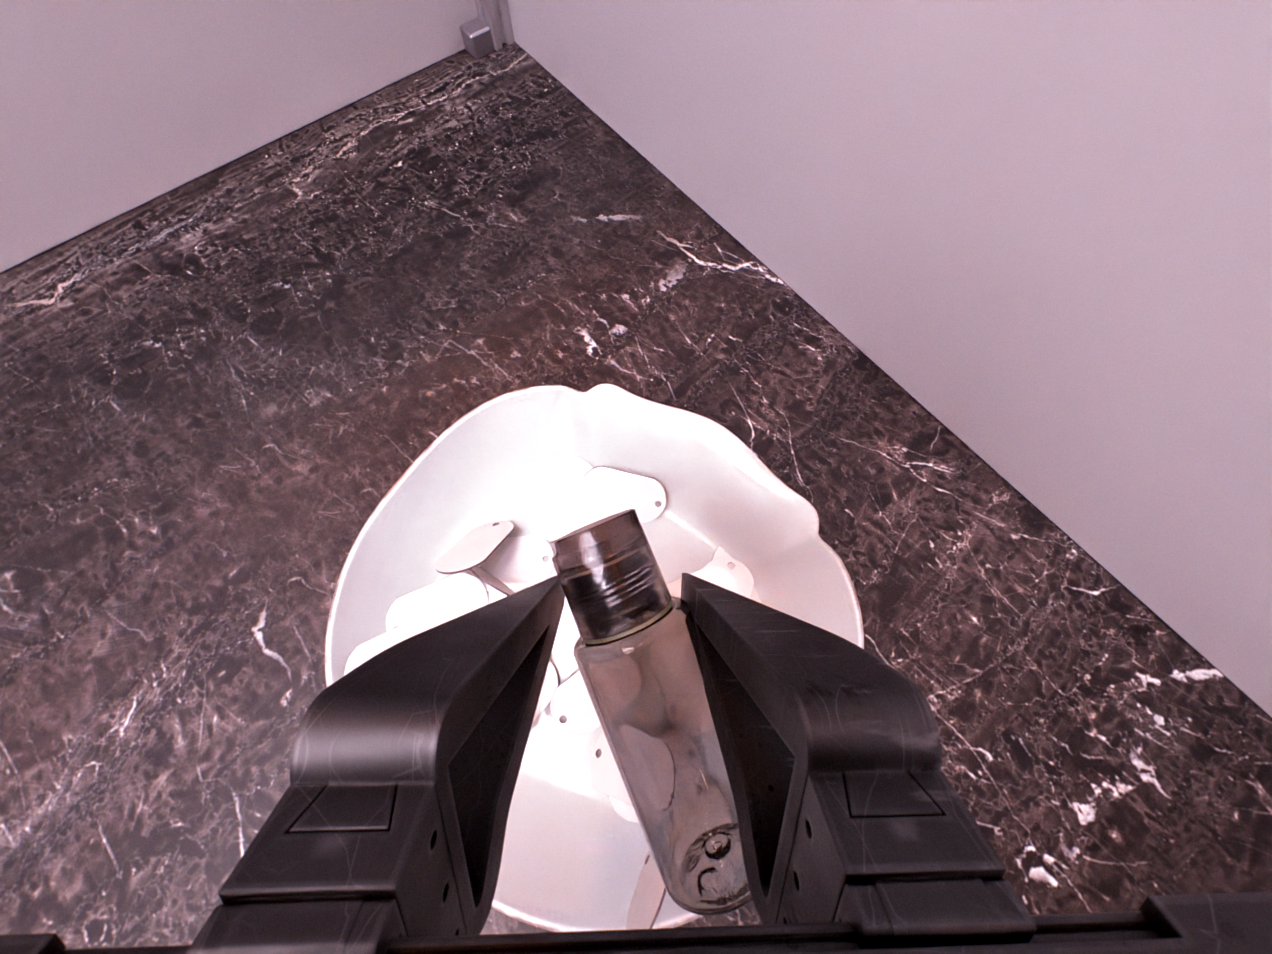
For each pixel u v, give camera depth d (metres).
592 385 0.310
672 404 0.308
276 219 0.344
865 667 0.076
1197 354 0.188
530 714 0.110
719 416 0.306
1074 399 0.235
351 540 0.274
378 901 0.052
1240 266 0.164
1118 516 0.255
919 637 0.267
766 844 0.088
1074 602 0.276
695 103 0.302
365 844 0.056
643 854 0.215
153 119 0.316
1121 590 0.279
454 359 0.313
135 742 0.239
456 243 0.343
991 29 0.175
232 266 0.330
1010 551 0.284
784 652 0.082
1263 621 0.231
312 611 0.261
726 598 0.114
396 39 0.371
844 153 0.247
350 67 0.365
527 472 0.274
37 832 0.226
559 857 0.211
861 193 0.254
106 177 0.322
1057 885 0.232
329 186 0.356
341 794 0.062
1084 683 0.262
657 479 0.272
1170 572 0.252
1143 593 0.272
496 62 0.404
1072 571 0.281
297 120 0.368
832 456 0.300
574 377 0.312
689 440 0.252
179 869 0.223
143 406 0.296
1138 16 0.148
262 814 0.231
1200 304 0.178
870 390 0.315
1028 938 0.051
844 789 0.063
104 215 0.335
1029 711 0.257
